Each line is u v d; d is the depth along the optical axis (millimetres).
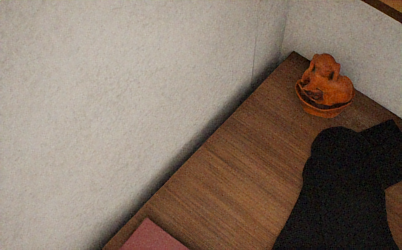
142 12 342
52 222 411
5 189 326
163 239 478
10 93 277
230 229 499
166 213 509
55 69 300
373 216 499
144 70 393
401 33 482
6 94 274
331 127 564
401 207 509
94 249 525
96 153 407
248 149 551
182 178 531
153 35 373
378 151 544
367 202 502
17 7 243
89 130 377
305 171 530
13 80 273
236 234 496
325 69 500
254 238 493
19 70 272
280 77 607
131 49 359
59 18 275
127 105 404
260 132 563
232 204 514
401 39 488
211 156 546
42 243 417
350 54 562
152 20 359
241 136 560
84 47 312
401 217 503
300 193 517
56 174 373
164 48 399
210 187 525
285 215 507
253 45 559
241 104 585
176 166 585
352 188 514
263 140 557
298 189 523
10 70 266
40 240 410
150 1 342
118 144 431
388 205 511
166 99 458
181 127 527
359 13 505
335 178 524
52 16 269
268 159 544
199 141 600
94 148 399
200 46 450
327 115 563
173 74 439
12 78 271
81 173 405
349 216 498
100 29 314
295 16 583
